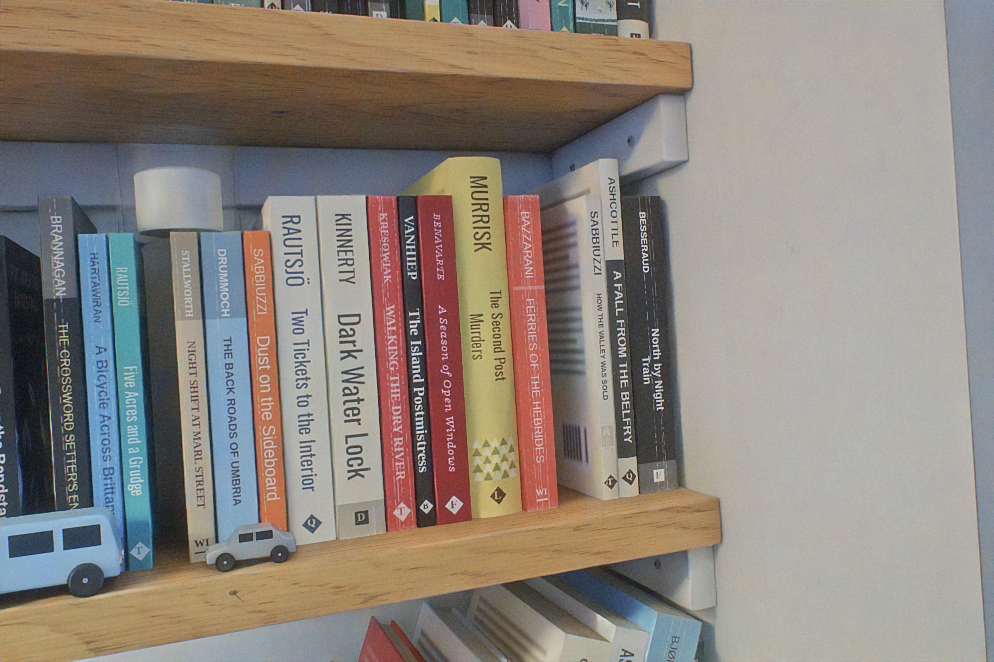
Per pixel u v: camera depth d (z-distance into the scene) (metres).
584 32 0.527
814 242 0.429
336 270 0.470
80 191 0.553
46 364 0.514
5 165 0.537
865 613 0.411
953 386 0.356
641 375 0.541
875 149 0.388
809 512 0.444
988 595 0.350
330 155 0.614
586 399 0.542
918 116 0.365
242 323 0.451
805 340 0.440
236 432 0.448
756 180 0.469
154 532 0.464
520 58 0.475
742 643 0.506
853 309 0.407
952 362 0.356
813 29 0.421
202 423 0.441
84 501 0.421
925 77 0.360
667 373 0.548
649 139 0.536
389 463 0.479
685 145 0.528
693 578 0.522
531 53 0.478
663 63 0.510
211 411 0.444
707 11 0.503
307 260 0.467
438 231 0.492
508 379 0.509
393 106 0.516
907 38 0.368
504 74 0.471
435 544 0.449
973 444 0.350
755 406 0.482
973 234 0.352
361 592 0.434
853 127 0.400
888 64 0.379
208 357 0.444
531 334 0.511
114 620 0.391
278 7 0.459
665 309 0.549
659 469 0.544
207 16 0.414
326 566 0.428
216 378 0.445
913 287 0.373
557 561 0.475
